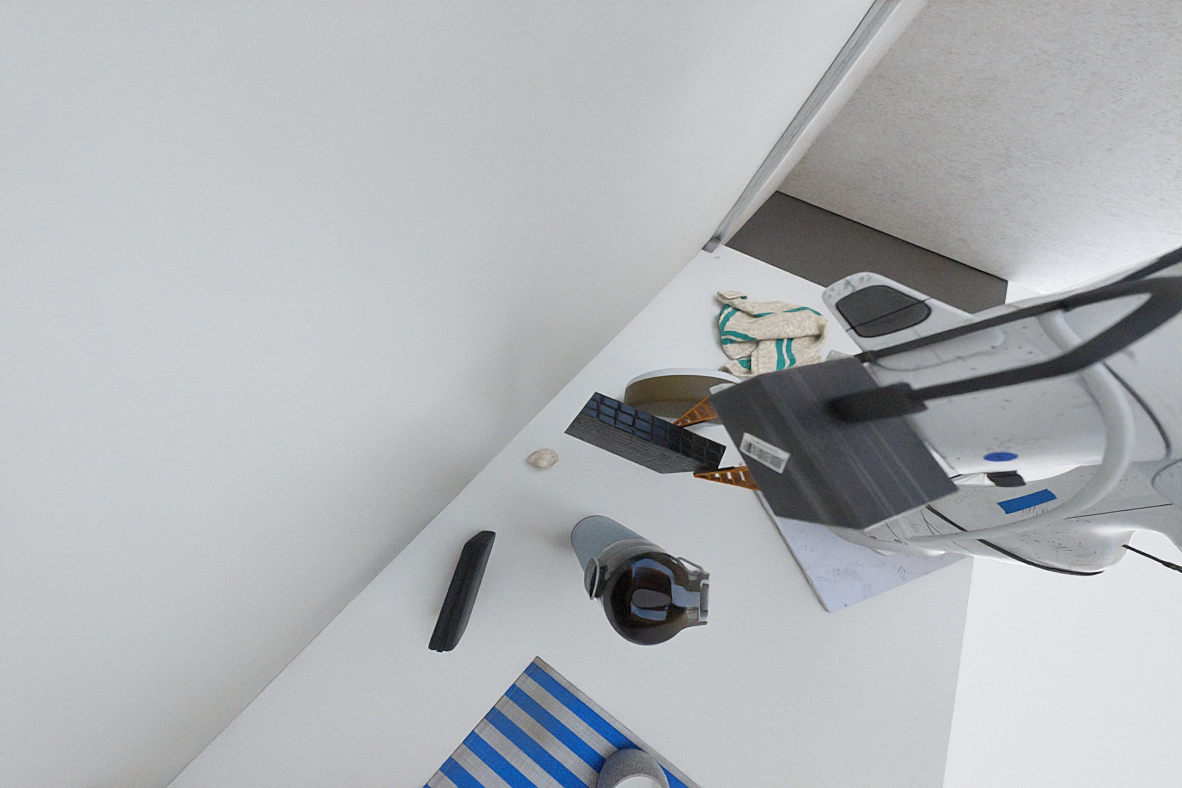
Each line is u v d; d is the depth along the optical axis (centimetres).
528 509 46.1
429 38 6.8
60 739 13.2
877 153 190.8
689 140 22.3
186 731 24.7
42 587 8.3
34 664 9.7
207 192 5.8
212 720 28.1
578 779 34.3
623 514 47.4
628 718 37.3
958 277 212.8
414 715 35.3
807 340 64.4
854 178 205.9
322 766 32.8
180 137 5.1
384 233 9.0
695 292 69.9
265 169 6.2
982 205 189.5
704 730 37.6
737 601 44.0
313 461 13.7
